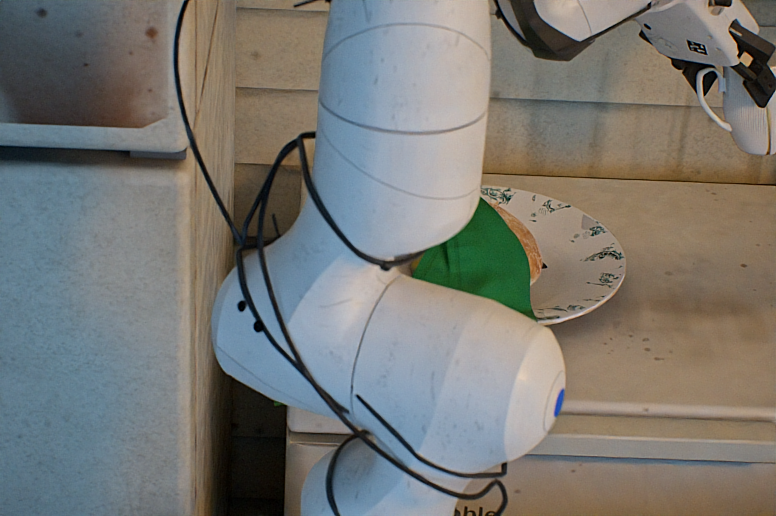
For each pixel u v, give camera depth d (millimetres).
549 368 1251
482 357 1238
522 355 1239
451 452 1263
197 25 1535
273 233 2340
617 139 2281
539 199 2108
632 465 1845
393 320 1260
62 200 1518
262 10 2199
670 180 2315
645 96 2248
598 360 1878
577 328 1928
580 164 2294
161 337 1585
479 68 1178
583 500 1866
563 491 1860
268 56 2222
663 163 2295
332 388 1274
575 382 1842
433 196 1196
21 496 1668
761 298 1998
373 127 1172
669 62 2230
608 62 2230
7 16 1438
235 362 1307
